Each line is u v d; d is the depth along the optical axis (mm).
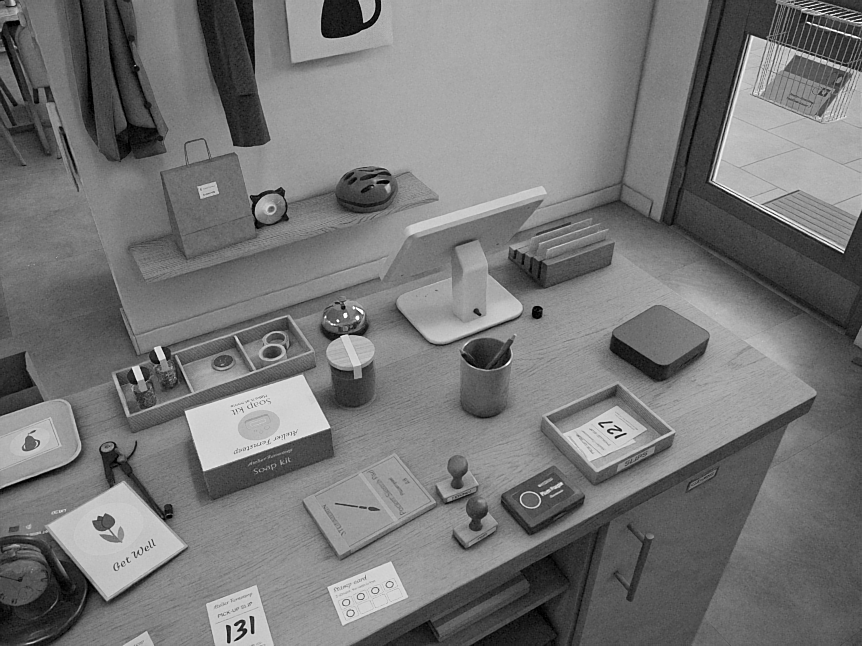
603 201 3475
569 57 2911
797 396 1152
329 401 1147
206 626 854
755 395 1154
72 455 1046
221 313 2719
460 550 934
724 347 1246
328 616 863
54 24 1957
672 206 3275
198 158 2362
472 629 1138
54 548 938
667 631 1500
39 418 1112
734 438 1083
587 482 1019
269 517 975
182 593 888
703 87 2930
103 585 880
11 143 3773
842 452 2264
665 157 3195
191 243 2316
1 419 1101
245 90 2156
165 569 914
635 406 1113
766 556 1975
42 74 3591
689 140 3071
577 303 1346
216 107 2301
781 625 1820
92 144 2173
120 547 925
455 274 1249
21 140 4090
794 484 2166
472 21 2599
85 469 1041
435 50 2587
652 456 1056
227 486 995
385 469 1025
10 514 980
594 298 1358
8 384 1229
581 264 1398
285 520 971
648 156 3282
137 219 2369
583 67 2976
